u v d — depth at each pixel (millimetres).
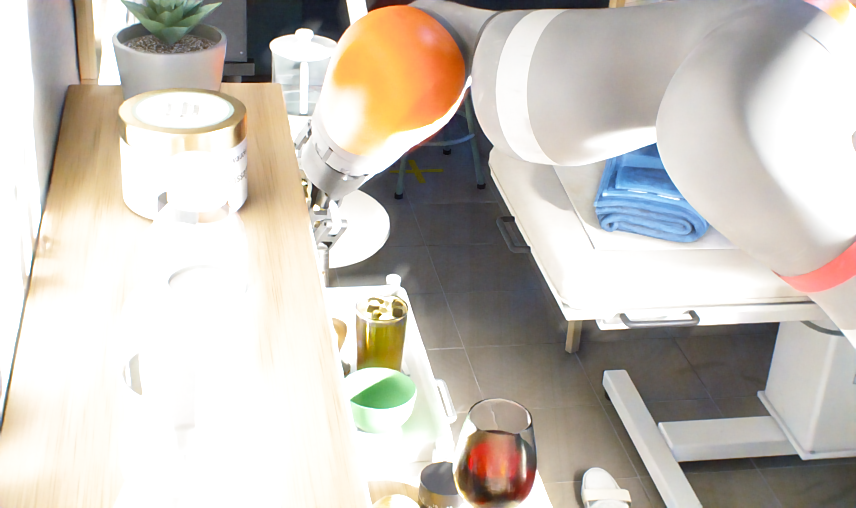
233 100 1001
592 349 3516
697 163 932
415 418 1800
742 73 920
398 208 4229
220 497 439
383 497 1425
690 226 2525
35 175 956
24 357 800
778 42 935
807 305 2523
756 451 3062
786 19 954
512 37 1091
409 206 4247
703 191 942
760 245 957
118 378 785
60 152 1077
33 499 681
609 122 1060
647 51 1044
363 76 1180
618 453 3099
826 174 921
